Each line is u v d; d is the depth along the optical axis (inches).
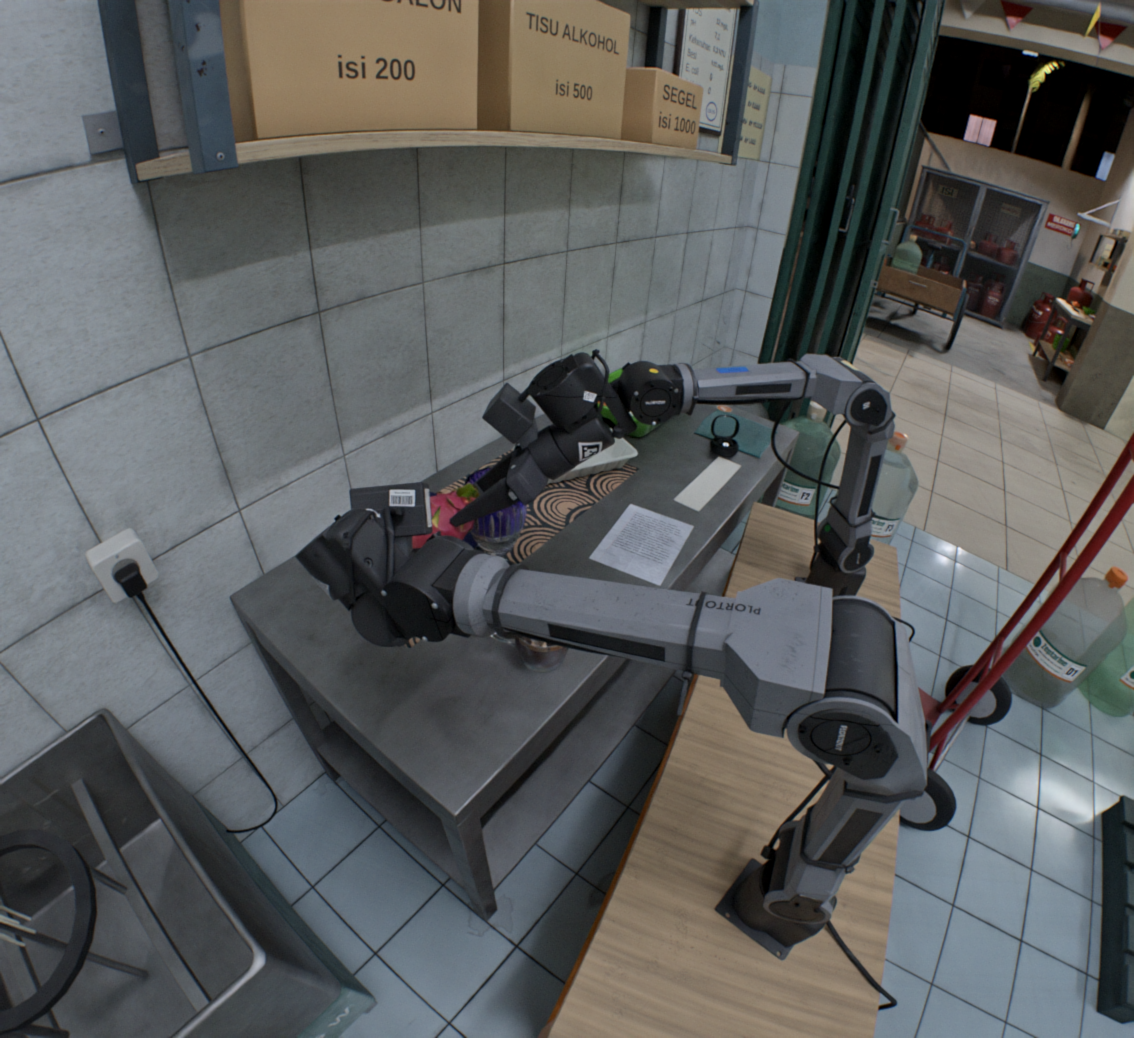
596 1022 16.44
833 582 32.78
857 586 33.10
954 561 75.51
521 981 34.22
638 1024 16.39
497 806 39.78
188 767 32.96
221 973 23.56
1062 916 34.81
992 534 81.89
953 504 88.40
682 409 23.13
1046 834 41.39
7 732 21.12
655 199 49.85
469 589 13.50
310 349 29.00
